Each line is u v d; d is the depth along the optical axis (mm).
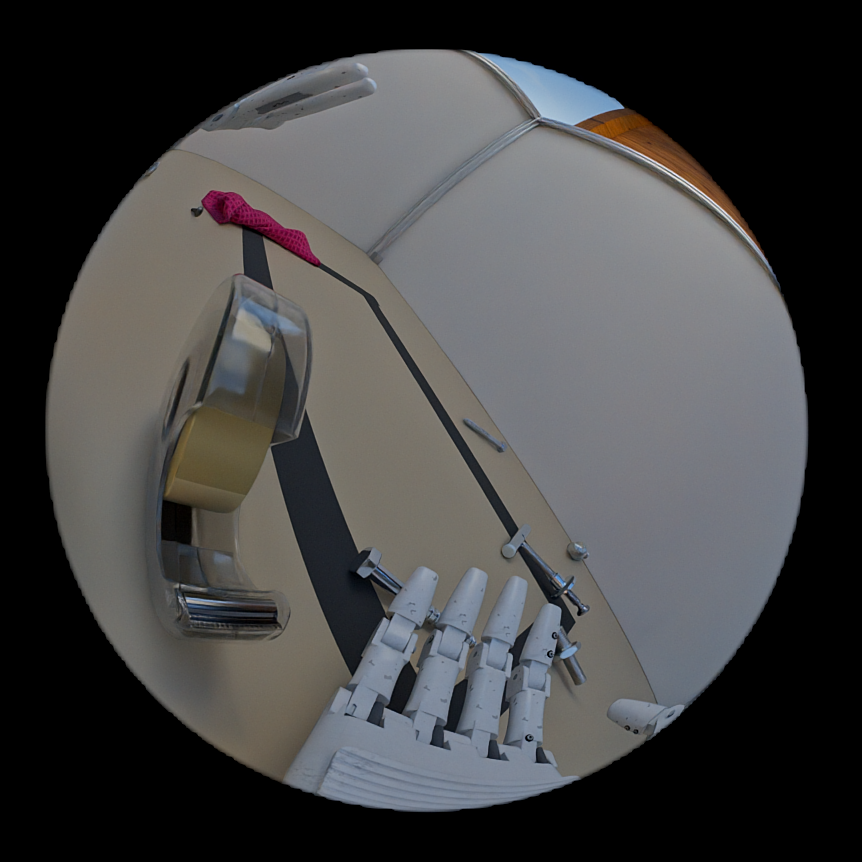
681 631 382
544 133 729
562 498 570
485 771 52
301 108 58
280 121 67
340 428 256
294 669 107
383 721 68
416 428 366
